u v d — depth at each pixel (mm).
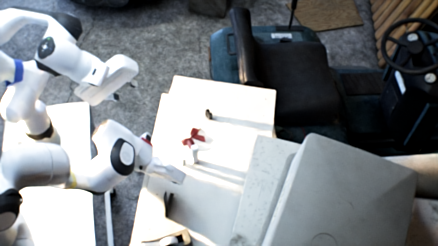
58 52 1241
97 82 1308
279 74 2355
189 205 1628
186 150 1746
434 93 2235
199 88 1904
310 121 2295
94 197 2744
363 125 2645
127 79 1415
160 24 3544
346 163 1405
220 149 1758
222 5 3517
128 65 1375
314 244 1259
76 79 1326
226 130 1805
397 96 2518
